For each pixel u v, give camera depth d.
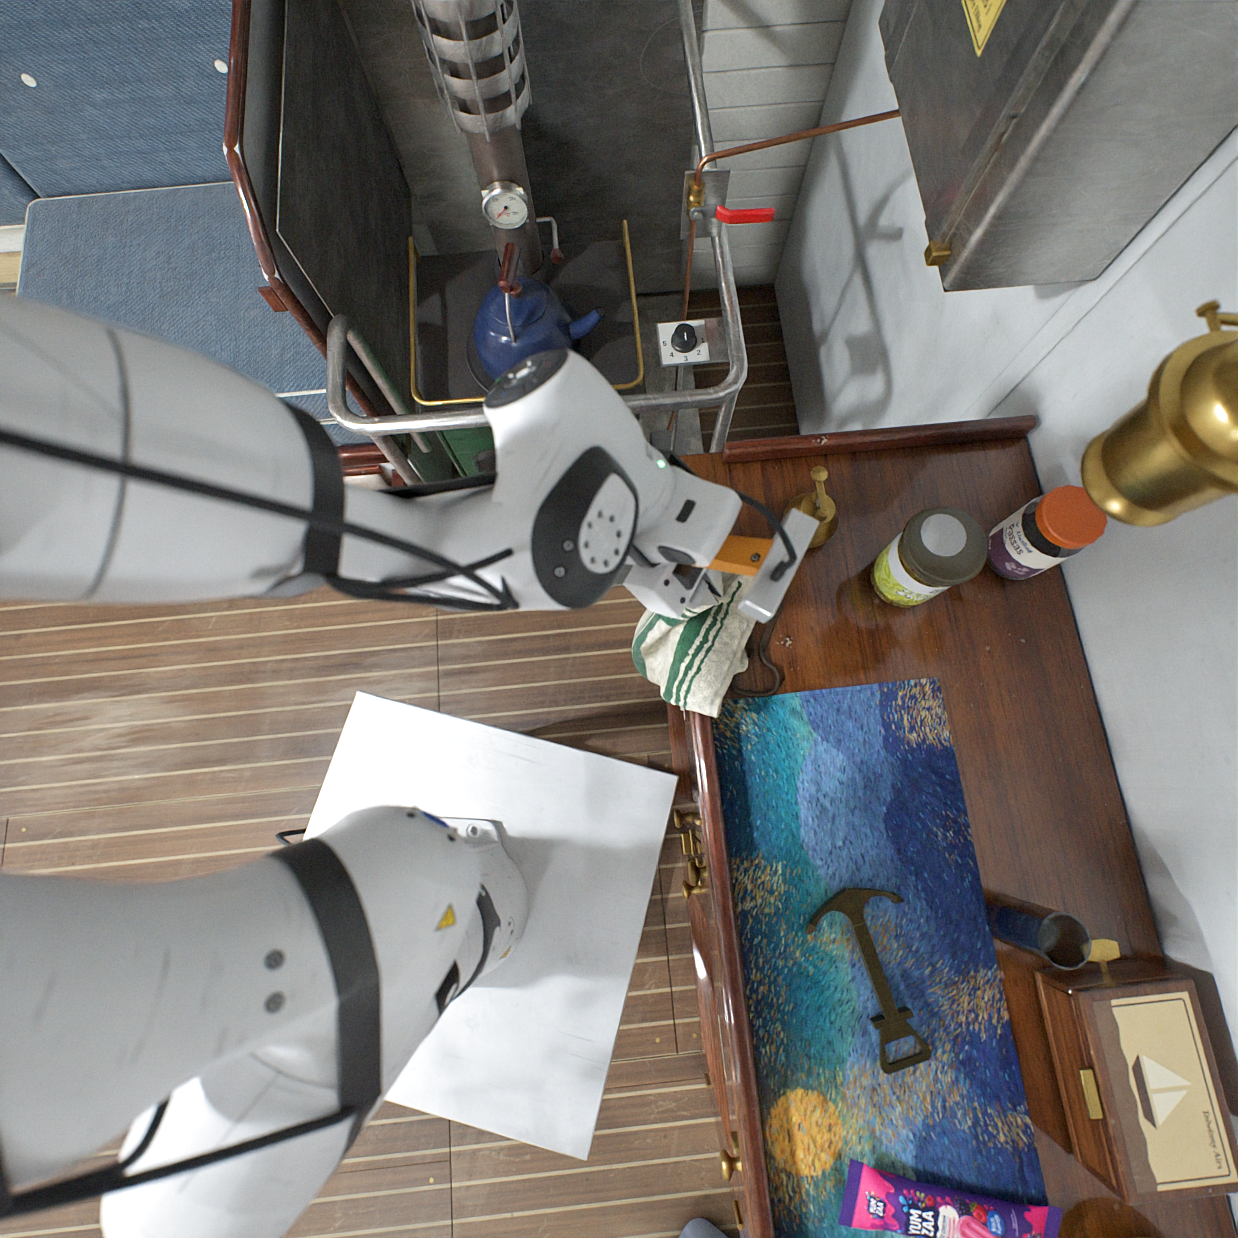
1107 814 0.703
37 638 1.625
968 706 0.731
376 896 0.341
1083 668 0.741
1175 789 0.641
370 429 0.869
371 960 0.331
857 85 1.204
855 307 1.310
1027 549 0.695
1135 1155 0.564
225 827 1.519
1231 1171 0.561
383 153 1.277
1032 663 0.743
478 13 0.675
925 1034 0.652
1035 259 0.631
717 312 1.854
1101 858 0.693
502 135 0.824
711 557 0.499
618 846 0.715
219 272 1.221
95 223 1.247
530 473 0.419
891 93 1.079
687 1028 1.422
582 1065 0.665
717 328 0.945
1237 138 0.516
